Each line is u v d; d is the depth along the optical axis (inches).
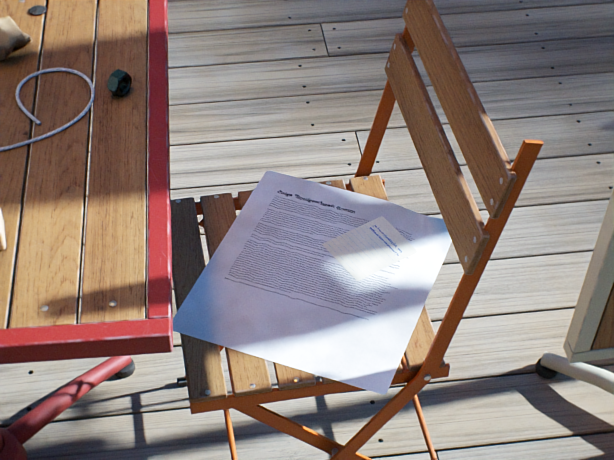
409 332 60.65
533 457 76.79
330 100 104.69
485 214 93.89
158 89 57.85
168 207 51.62
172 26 113.09
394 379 59.54
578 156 99.26
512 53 110.22
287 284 63.11
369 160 69.17
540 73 107.92
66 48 60.43
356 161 98.57
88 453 76.76
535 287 88.02
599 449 77.29
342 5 115.99
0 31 58.48
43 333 46.15
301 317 61.37
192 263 64.27
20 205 51.72
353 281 63.30
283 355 59.47
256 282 63.21
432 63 58.27
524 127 102.07
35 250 49.60
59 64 59.40
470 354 83.19
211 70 107.91
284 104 104.21
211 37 111.77
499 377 81.66
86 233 50.39
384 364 59.04
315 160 98.62
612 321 58.73
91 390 80.59
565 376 81.77
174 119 102.53
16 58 59.75
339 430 78.25
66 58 59.78
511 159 98.96
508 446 77.41
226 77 107.13
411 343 60.14
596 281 55.84
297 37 111.87
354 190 68.75
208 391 57.75
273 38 111.72
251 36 111.93
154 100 57.20
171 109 103.57
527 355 83.16
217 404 58.23
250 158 98.76
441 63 57.15
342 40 111.56
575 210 94.31
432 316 85.80
